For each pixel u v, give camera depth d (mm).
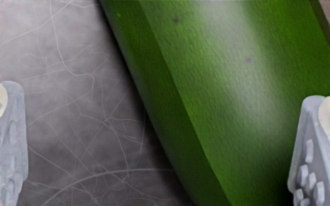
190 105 170
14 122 104
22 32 203
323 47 173
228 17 165
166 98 174
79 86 210
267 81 166
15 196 110
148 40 171
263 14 166
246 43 166
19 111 108
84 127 213
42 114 210
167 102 174
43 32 205
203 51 166
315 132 104
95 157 216
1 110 103
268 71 166
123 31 176
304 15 171
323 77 171
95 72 211
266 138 167
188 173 178
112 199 220
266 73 166
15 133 103
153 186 222
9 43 203
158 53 170
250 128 167
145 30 171
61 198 216
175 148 178
